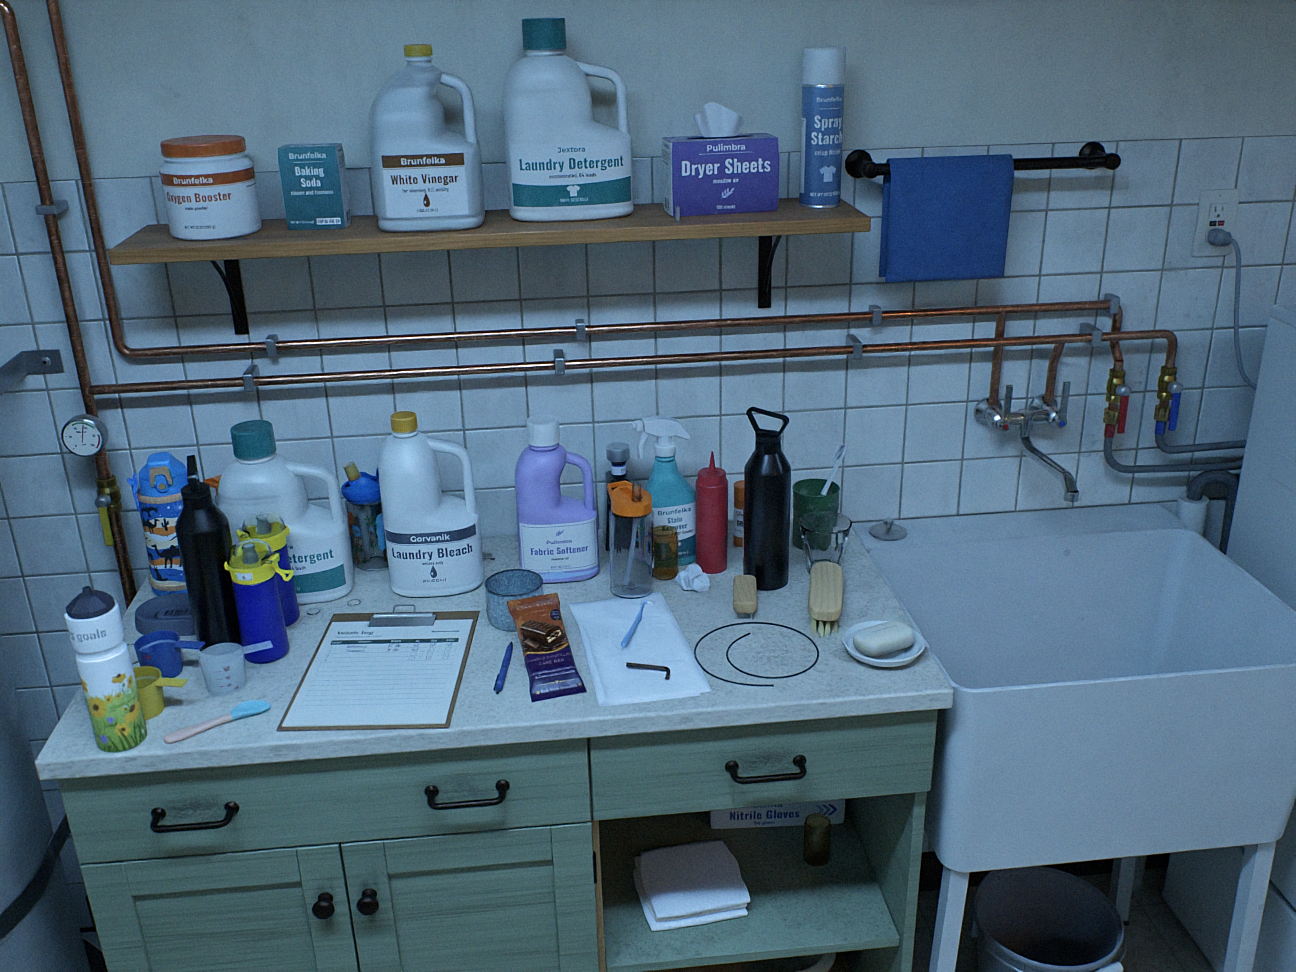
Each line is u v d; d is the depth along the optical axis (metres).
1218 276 2.093
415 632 1.807
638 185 1.926
